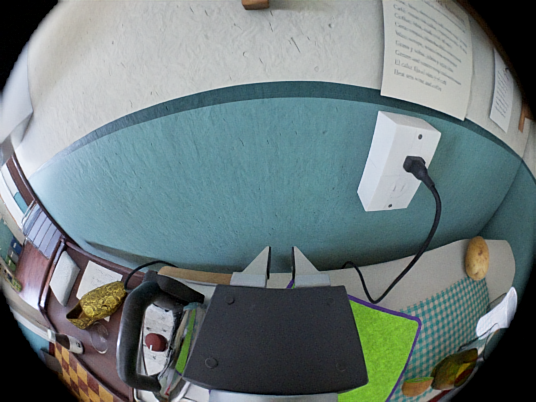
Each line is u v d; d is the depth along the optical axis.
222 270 0.431
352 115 0.150
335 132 0.165
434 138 0.115
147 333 0.160
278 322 0.080
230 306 0.092
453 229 0.297
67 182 0.238
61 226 0.483
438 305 0.163
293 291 0.102
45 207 0.383
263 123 0.164
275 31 0.103
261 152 0.187
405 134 0.120
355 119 0.152
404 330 0.158
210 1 0.080
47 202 0.338
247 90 0.142
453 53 0.059
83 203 0.287
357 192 0.217
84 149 0.180
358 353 0.052
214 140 0.179
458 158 0.156
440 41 0.059
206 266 0.422
